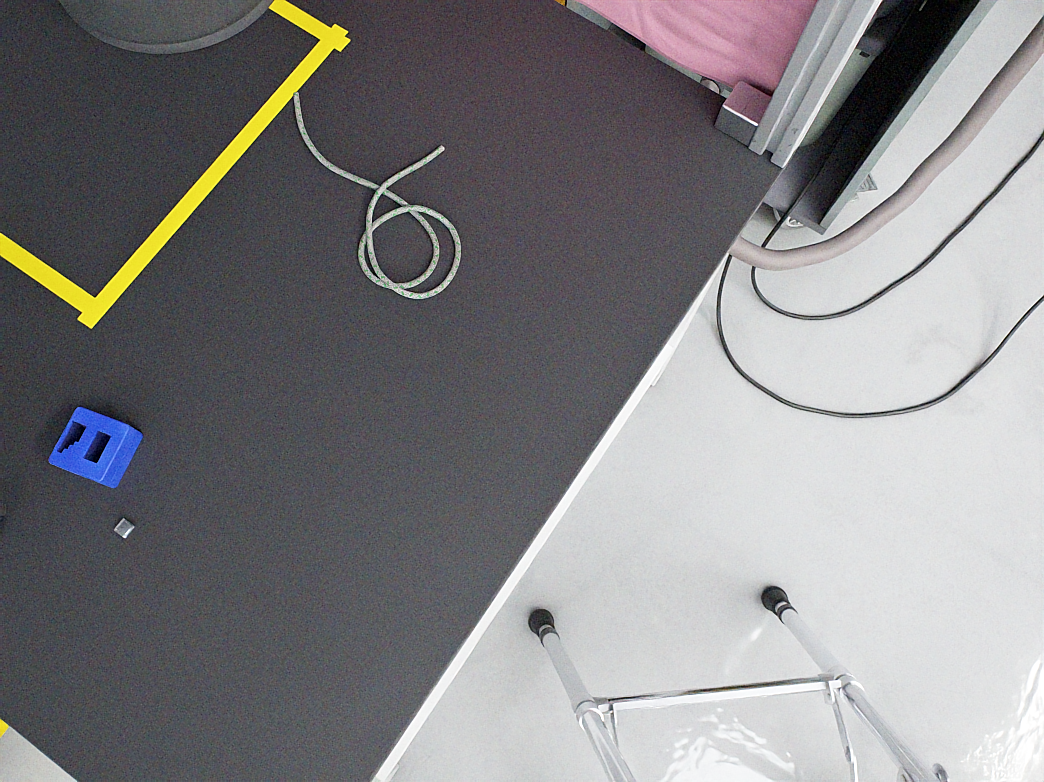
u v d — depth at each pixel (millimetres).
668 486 1499
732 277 1617
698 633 1428
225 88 871
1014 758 1380
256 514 747
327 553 738
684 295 813
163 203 832
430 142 857
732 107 832
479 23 899
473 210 836
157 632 717
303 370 785
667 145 860
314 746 693
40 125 855
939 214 1663
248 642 716
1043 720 1397
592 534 1473
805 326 1591
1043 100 1742
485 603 728
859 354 1576
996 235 1652
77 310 799
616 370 790
